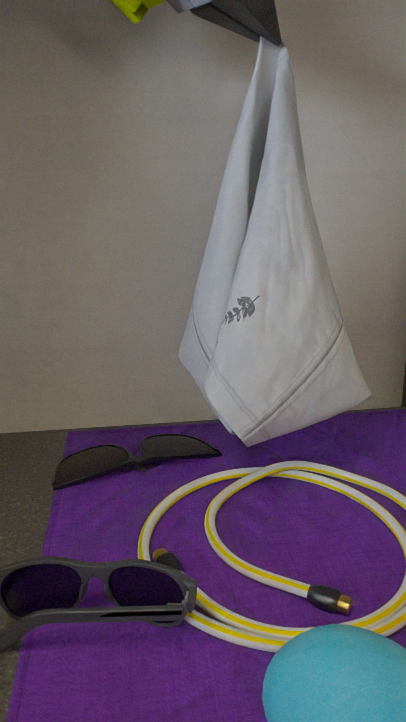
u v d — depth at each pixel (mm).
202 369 420
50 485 459
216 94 509
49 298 545
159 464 488
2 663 289
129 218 532
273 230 373
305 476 453
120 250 540
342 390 407
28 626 286
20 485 459
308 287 381
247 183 387
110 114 503
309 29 503
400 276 584
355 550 372
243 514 415
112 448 499
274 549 375
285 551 373
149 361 577
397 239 572
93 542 385
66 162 510
